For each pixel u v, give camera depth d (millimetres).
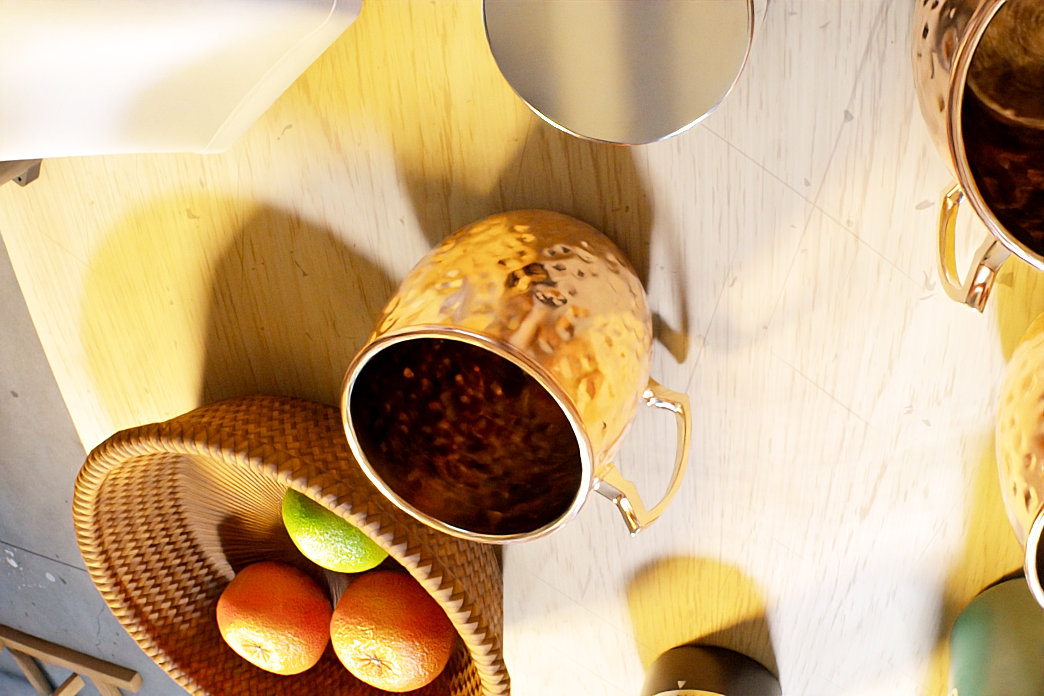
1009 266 286
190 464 456
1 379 1810
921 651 386
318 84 335
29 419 1848
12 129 255
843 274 308
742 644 419
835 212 298
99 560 438
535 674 481
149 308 429
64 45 235
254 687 488
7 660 2704
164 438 358
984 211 189
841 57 271
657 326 343
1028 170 249
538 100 239
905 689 402
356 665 431
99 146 289
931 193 283
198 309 418
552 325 266
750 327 331
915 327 309
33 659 2596
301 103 342
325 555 391
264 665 466
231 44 279
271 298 399
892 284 304
